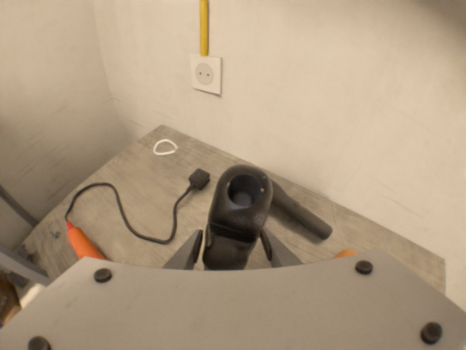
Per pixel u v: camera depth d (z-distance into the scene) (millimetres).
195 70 366
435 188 212
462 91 104
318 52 229
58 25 312
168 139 521
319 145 333
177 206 367
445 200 203
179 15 297
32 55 290
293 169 407
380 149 259
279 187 355
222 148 498
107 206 353
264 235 118
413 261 261
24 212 428
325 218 356
